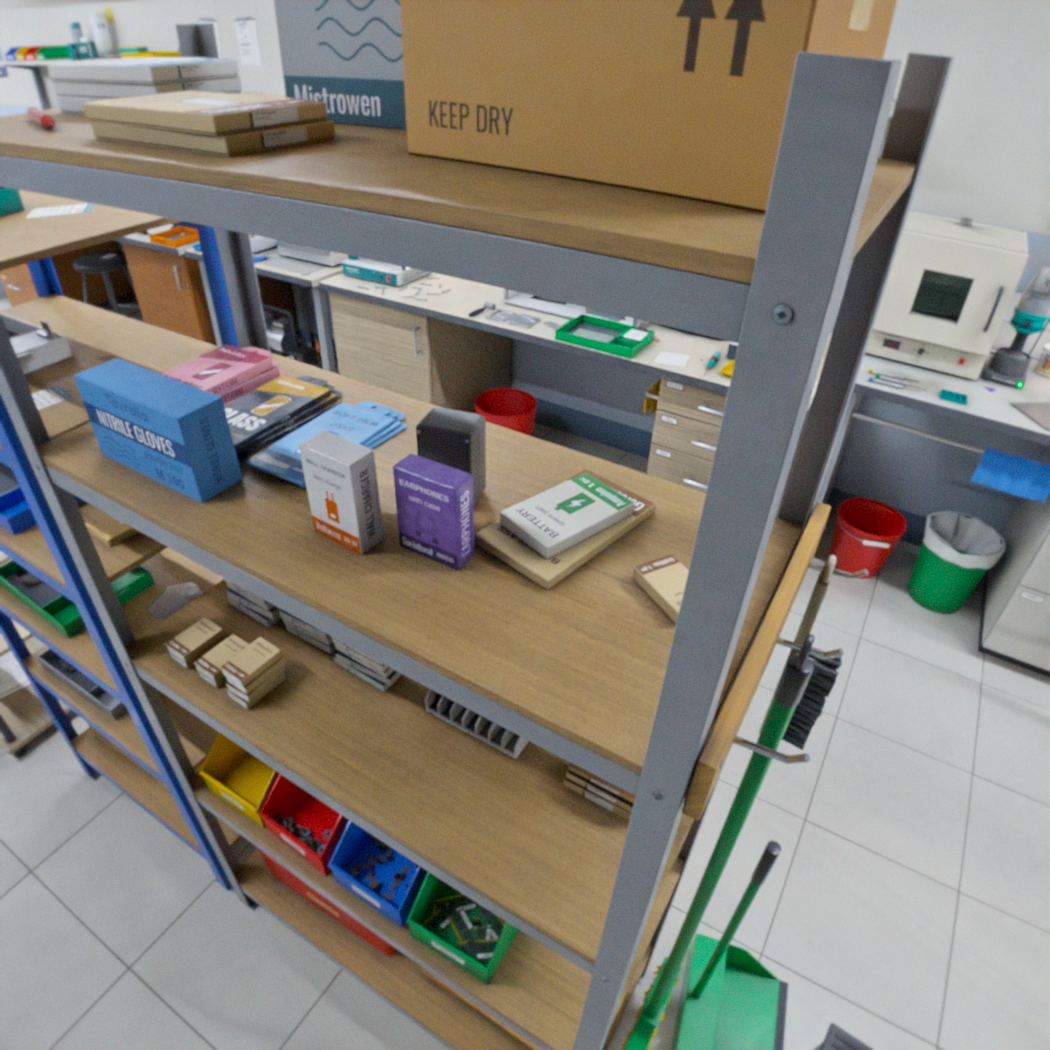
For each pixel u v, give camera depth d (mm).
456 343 2960
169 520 765
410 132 483
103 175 511
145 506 785
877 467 2758
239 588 1154
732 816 799
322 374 1070
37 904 1598
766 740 708
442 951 1092
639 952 1117
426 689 1068
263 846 1256
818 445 732
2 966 1481
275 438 903
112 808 1813
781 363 317
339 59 591
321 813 1297
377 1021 1443
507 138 442
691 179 389
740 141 364
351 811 914
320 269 3022
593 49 383
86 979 1474
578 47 388
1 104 4592
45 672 1595
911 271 1993
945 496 2669
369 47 573
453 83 444
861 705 2165
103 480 825
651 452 2495
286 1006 1459
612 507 753
